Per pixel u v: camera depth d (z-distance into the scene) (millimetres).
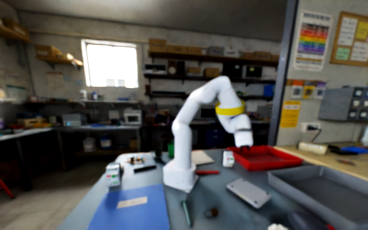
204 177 588
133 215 369
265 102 3083
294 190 431
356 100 858
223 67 2579
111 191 485
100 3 1842
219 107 569
